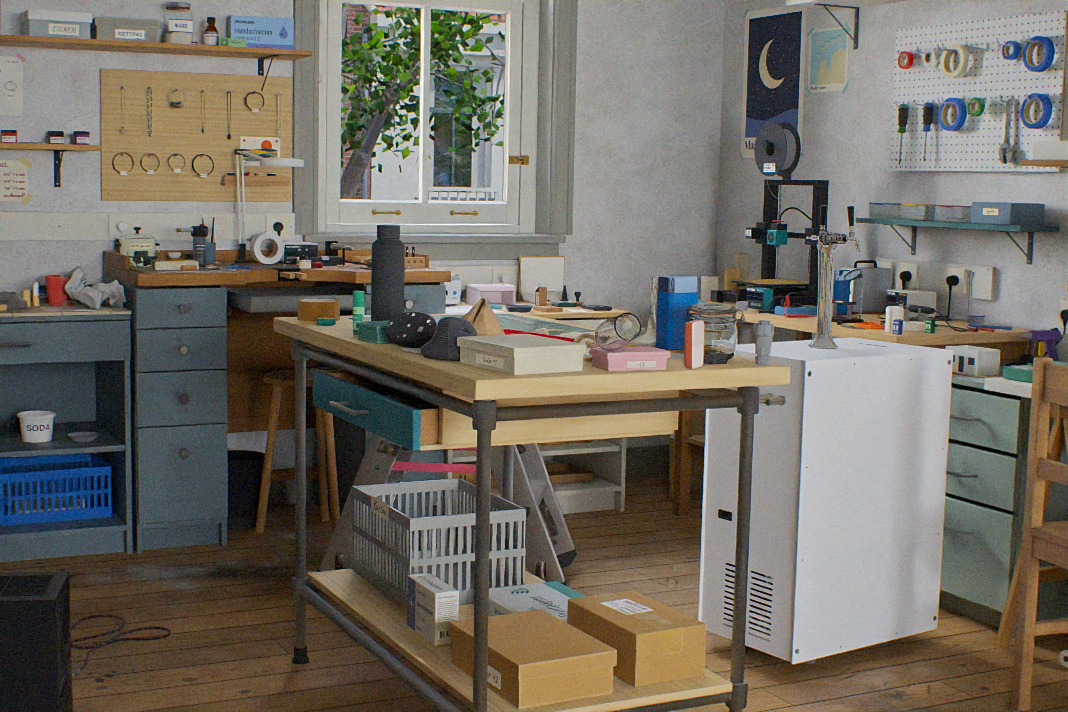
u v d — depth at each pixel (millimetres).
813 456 3665
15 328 4551
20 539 4687
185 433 4826
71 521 4825
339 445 5348
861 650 3955
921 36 5115
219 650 3849
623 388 2746
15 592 2926
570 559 4721
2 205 5051
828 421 3683
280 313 5430
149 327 4735
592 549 5007
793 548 3691
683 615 3086
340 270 5039
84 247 5189
